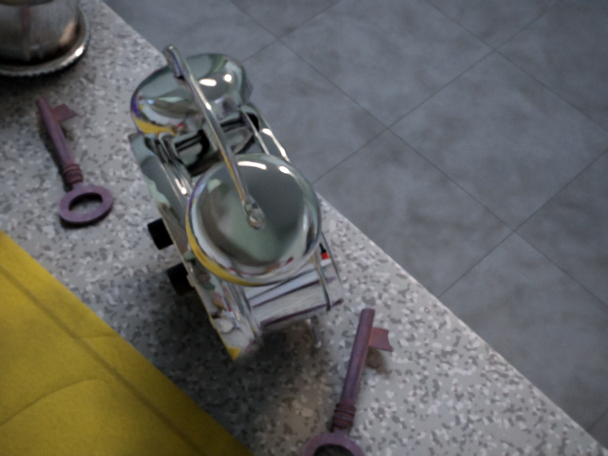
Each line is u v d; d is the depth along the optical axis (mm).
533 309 1438
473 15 1818
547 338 1409
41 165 442
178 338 392
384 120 1652
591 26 1811
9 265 404
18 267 404
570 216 1544
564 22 1815
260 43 1752
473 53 1757
